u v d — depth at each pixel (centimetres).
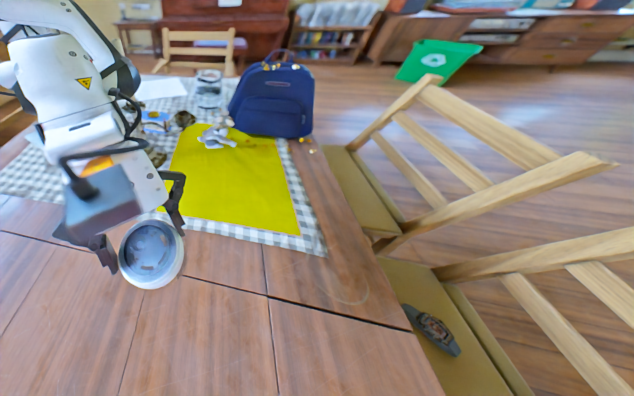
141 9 320.4
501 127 53.6
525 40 211.9
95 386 31.1
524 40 212.6
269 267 42.3
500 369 45.0
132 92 36.9
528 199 113.2
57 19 36.8
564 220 103.4
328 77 249.2
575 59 213.4
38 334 36.0
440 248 96.2
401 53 242.6
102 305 38.8
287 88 64.7
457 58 195.6
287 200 54.1
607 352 69.0
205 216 51.7
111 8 329.1
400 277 59.0
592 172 40.9
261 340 34.1
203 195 56.7
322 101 205.8
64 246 48.6
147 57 346.3
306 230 47.8
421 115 179.1
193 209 53.4
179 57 319.1
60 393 30.7
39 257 46.1
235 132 78.2
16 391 31.1
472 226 103.4
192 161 67.2
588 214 105.2
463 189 120.1
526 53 218.5
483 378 44.2
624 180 119.5
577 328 73.7
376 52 252.3
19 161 71.4
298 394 29.6
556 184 44.4
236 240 46.9
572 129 155.6
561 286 83.2
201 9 268.3
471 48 203.0
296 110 66.3
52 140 19.6
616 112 169.0
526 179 47.2
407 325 34.6
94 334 35.7
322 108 195.7
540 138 149.8
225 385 30.5
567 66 240.5
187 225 50.2
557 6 212.1
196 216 51.9
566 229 100.0
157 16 322.4
